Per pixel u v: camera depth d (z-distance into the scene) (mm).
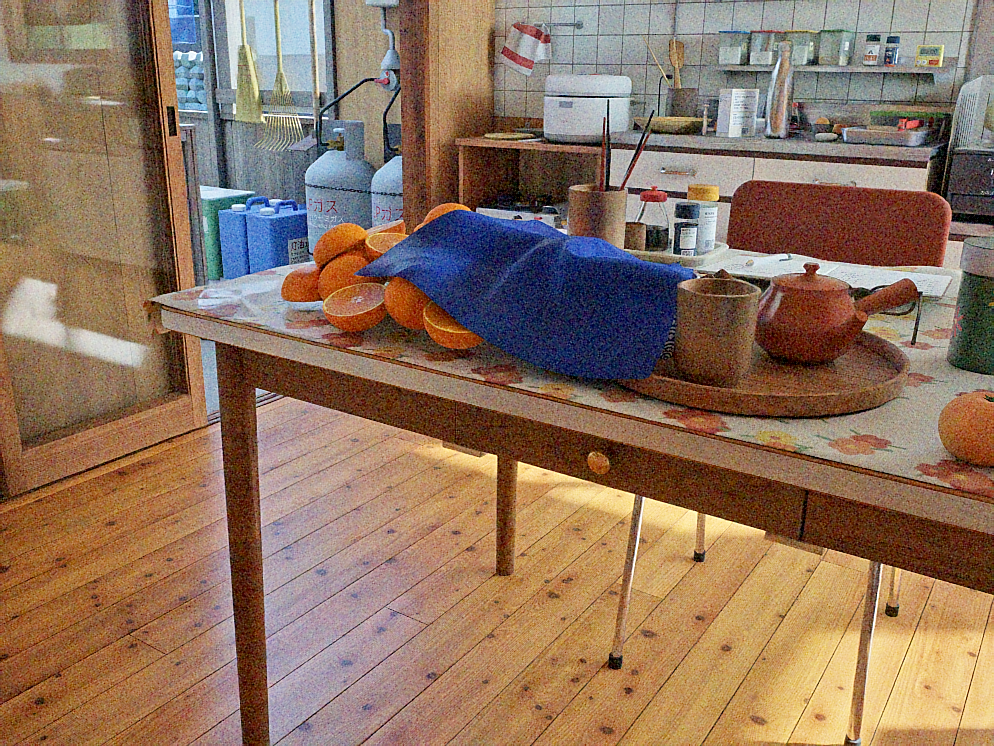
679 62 3041
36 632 1639
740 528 2049
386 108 3617
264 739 1308
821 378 833
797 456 689
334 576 1833
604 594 1783
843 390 754
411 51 3212
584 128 3001
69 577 1816
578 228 1234
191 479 2254
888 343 892
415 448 2457
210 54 4507
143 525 2025
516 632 1658
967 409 660
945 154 2510
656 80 3207
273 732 1400
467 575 1843
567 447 877
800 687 1520
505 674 1542
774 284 868
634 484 845
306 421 2634
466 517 2082
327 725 1417
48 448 2194
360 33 3971
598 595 1779
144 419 2409
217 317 1037
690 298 776
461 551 1935
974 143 2436
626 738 1398
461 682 1521
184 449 2430
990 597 1791
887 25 2761
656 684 1523
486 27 3465
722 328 770
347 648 1606
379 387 1002
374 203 3729
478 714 1446
